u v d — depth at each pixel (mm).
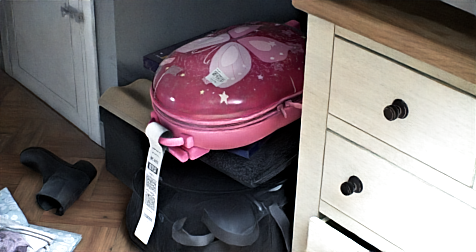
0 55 2946
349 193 1603
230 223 1816
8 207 2129
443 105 1382
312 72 1630
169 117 1822
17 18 2698
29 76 2763
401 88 1448
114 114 2224
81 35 2353
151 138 1845
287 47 1883
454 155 1398
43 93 2718
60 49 2499
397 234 1579
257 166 1878
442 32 1374
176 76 1824
